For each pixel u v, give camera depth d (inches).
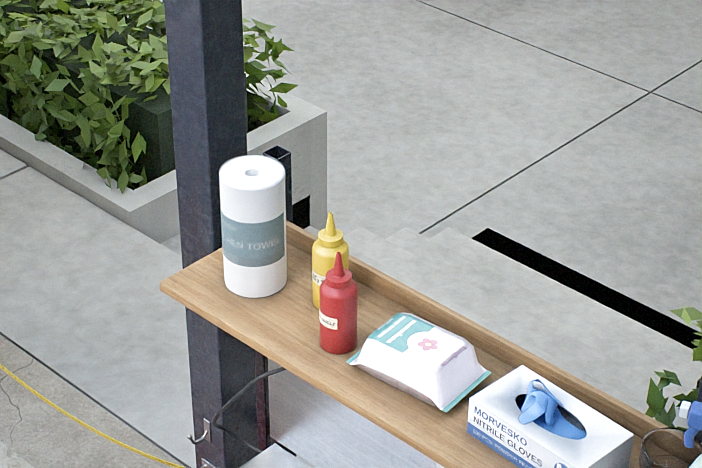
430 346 93.78
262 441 133.66
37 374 181.52
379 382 95.33
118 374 181.74
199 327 119.91
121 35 233.59
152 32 226.43
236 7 104.77
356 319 97.03
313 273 100.45
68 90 227.07
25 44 222.76
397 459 110.70
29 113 227.65
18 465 168.27
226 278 103.30
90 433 172.68
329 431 115.57
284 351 97.95
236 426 125.29
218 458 126.71
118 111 219.64
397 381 93.90
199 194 111.86
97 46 217.67
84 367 182.86
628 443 87.17
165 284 104.13
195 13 102.81
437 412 92.92
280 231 100.74
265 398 130.34
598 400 92.15
